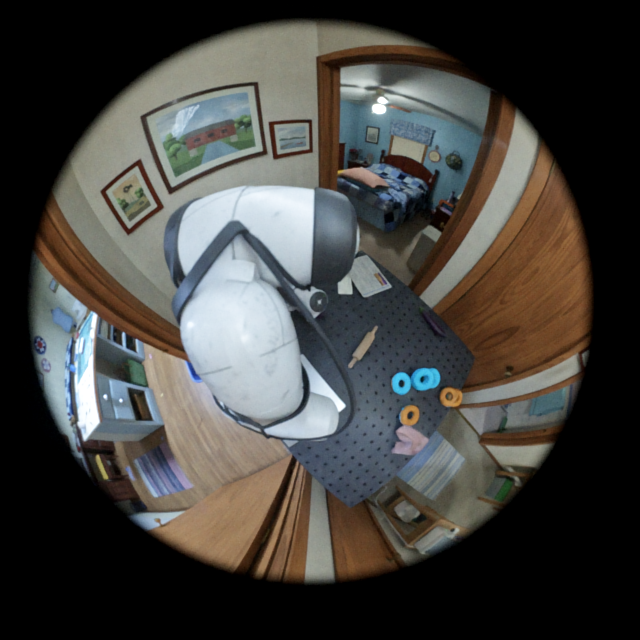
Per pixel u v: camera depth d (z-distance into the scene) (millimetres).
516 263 294
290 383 135
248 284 112
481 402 678
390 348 683
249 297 102
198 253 113
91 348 551
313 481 596
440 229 1819
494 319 485
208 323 85
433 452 857
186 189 488
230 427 1128
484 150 200
